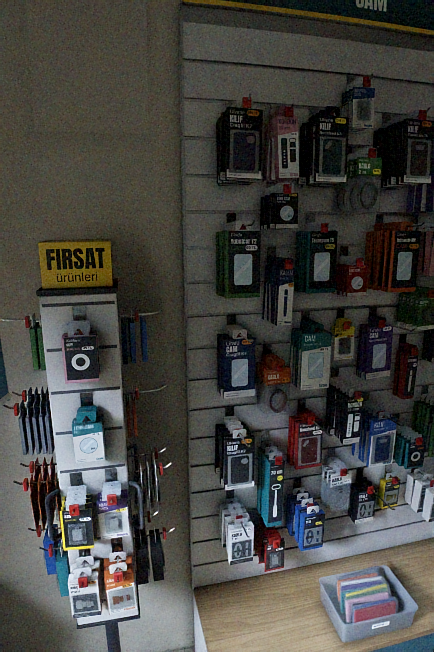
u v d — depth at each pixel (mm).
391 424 1379
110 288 924
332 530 1580
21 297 1166
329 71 1203
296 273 1282
